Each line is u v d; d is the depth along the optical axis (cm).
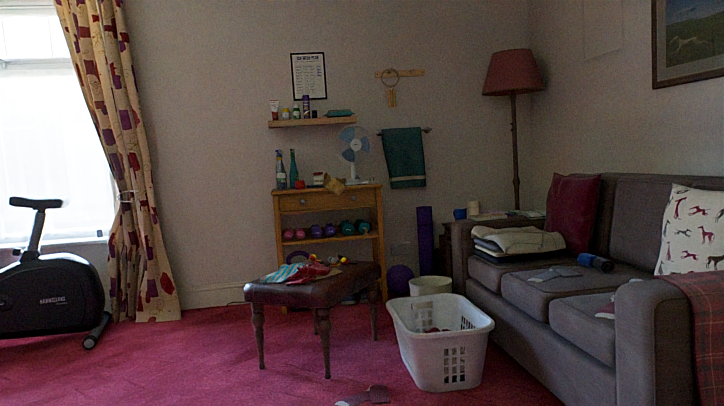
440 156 391.0
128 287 355.3
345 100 378.6
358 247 388.2
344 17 373.9
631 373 145.8
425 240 378.2
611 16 293.6
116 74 342.6
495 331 250.8
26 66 361.4
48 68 363.3
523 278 227.8
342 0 372.8
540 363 205.7
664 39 252.1
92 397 240.4
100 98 345.3
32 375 271.7
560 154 359.1
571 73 338.1
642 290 143.1
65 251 361.7
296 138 376.1
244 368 261.9
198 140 367.4
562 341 190.6
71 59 340.4
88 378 262.7
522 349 221.5
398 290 369.3
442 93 387.5
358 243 388.0
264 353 280.3
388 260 392.0
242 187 373.8
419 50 382.7
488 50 389.4
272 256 380.5
